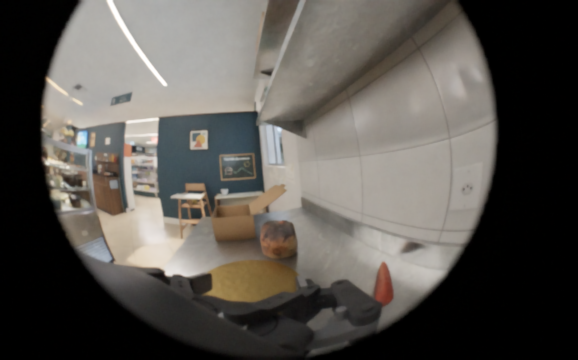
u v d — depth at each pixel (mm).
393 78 247
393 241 188
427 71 145
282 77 354
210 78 2366
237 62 2059
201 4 957
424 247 86
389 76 258
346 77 358
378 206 292
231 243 427
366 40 207
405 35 156
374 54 245
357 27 179
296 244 351
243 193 2380
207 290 63
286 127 762
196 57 1758
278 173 1463
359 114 391
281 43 590
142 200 3005
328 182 573
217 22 1254
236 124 2729
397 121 253
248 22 1336
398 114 248
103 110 2183
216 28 1339
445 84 105
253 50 1837
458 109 80
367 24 166
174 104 3095
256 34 1542
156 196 3649
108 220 1033
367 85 342
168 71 1876
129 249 712
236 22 1309
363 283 130
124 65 1296
